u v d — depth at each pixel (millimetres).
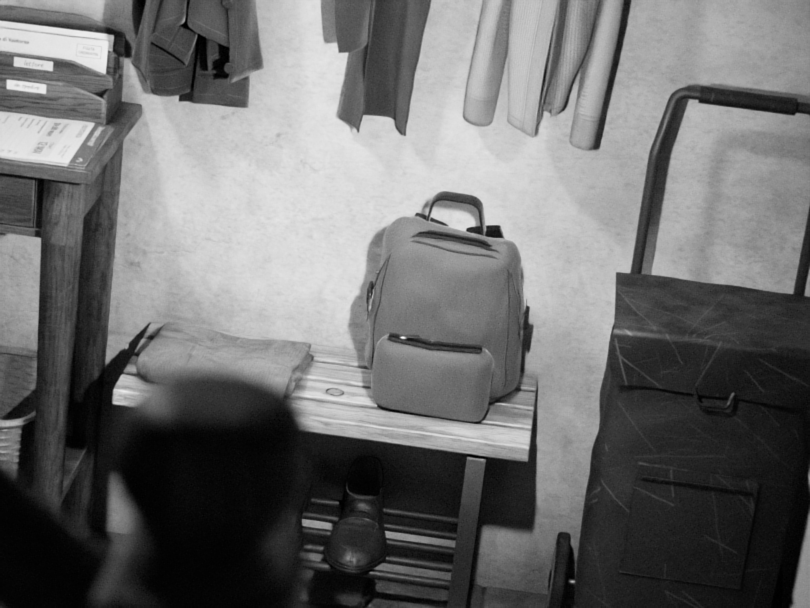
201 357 3543
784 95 3546
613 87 3570
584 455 3806
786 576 3852
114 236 3705
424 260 3453
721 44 3527
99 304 3716
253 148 3667
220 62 3498
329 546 3630
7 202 3387
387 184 3666
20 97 3520
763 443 3398
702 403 3351
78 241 3410
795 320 3443
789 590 3861
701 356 3343
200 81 3557
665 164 3607
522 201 3653
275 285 3751
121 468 764
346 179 3670
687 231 3644
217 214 3715
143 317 3797
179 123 3666
